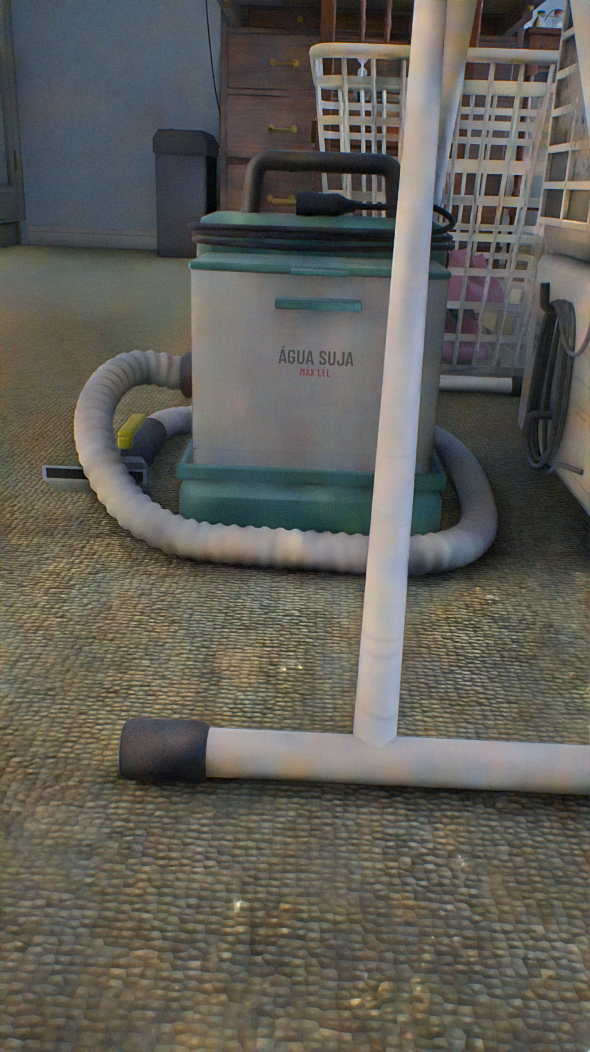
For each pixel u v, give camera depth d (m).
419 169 0.500
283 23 2.704
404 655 0.528
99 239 3.400
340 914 0.339
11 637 0.532
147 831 0.378
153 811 0.390
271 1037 0.289
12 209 3.237
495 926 0.336
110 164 3.313
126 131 3.271
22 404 1.067
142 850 0.367
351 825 0.386
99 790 0.402
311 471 0.657
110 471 0.641
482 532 0.655
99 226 3.394
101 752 0.429
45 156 3.310
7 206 3.185
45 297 1.994
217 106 3.232
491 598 0.606
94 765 0.419
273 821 0.387
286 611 0.577
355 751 0.399
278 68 2.748
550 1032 0.295
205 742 0.399
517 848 0.377
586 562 0.671
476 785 0.399
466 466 0.793
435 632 0.557
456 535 0.639
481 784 0.398
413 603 0.595
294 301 0.606
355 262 0.655
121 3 3.122
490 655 0.532
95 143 3.289
